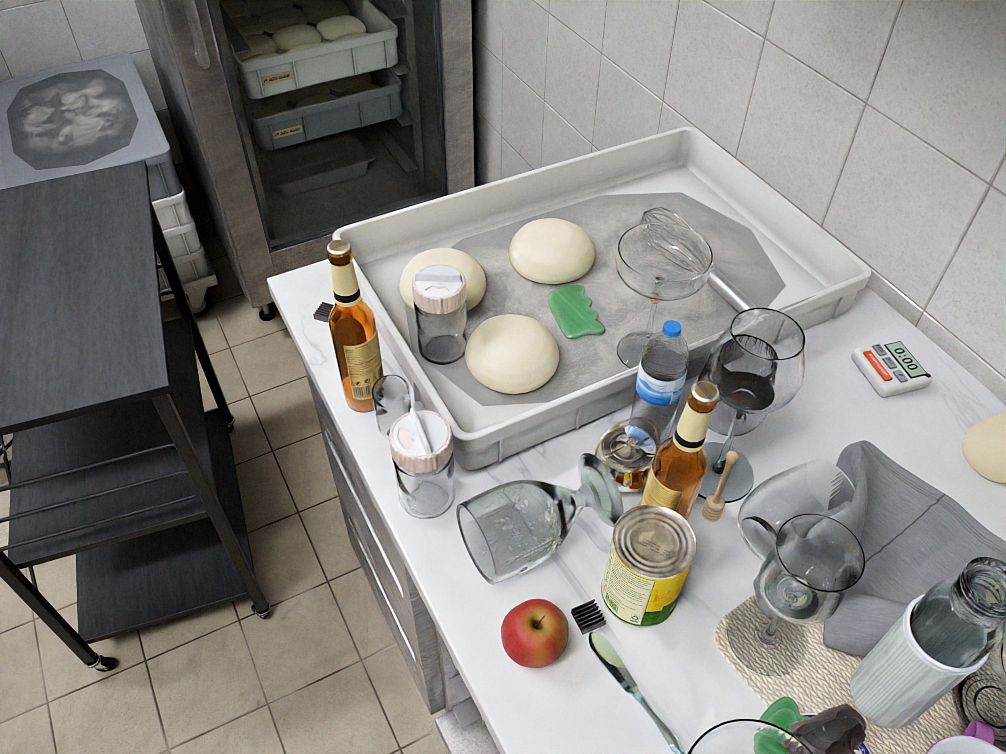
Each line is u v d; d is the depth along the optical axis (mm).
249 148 1959
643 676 739
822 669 740
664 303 1060
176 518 1390
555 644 708
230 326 2304
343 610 1732
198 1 1556
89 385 1108
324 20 2102
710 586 801
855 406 961
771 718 690
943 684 617
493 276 1090
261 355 2230
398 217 1088
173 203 2010
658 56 1377
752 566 816
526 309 1048
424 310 910
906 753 688
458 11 1844
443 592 792
